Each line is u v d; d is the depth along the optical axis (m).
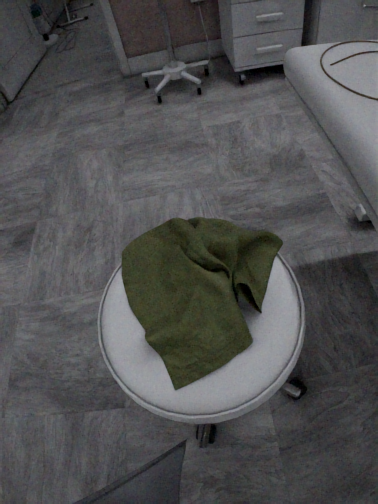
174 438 0.766
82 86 1.932
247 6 1.262
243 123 1.433
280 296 0.443
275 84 1.589
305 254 1.003
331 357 0.817
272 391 0.396
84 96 1.843
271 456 0.710
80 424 0.816
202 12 1.619
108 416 0.819
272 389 0.395
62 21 3.028
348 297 0.901
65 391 0.873
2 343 0.989
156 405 0.396
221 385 0.389
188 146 1.398
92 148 1.509
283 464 0.696
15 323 1.025
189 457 0.736
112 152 1.463
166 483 0.508
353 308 0.881
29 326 1.011
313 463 0.685
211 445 0.745
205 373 0.394
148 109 1.628
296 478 0.673
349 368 0.793
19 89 2.088
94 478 0.733
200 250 0.434
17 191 1.424
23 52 2.127
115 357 0.432
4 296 1.095
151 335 0.407
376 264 0.944
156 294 0.470
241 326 0.404
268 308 0.435
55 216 1.282
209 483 0.697
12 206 1.369
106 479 0.729
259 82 1.622
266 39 1.409
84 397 0.856
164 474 0.494
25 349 0.966
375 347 0.810
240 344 0.405
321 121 0.495
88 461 0.759
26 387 0.894
